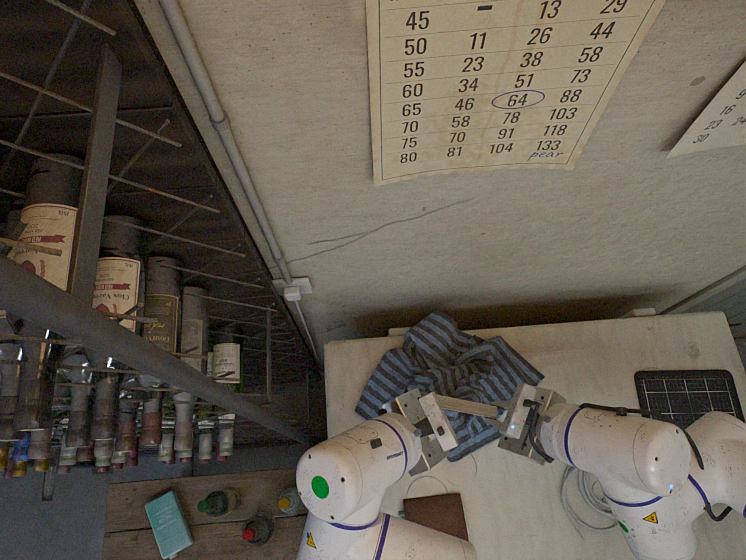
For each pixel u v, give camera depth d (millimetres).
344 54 532
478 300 1363
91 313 356
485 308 1439
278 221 862
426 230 943
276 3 469
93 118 406
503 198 853
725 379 1210
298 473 664
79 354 697
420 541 700
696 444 773
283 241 936
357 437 687
